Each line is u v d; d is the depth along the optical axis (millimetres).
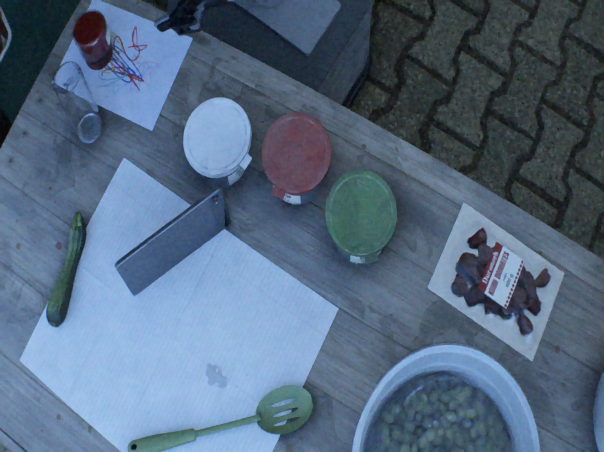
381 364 1247
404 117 2077
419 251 1304
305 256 1306
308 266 1301
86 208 1341
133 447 1206
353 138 1371
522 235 1309
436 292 1281
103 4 1475
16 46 1683
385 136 1371
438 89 2102
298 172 1271
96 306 1285
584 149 2043
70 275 1275
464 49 2145
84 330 1272
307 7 1826
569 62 2127
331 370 1246
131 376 1247
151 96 1405
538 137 2057
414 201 1332
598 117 2071
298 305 1280
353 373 1244
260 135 1376
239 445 1211
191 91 1407
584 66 2123
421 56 2135
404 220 1322
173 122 1389
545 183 2012
